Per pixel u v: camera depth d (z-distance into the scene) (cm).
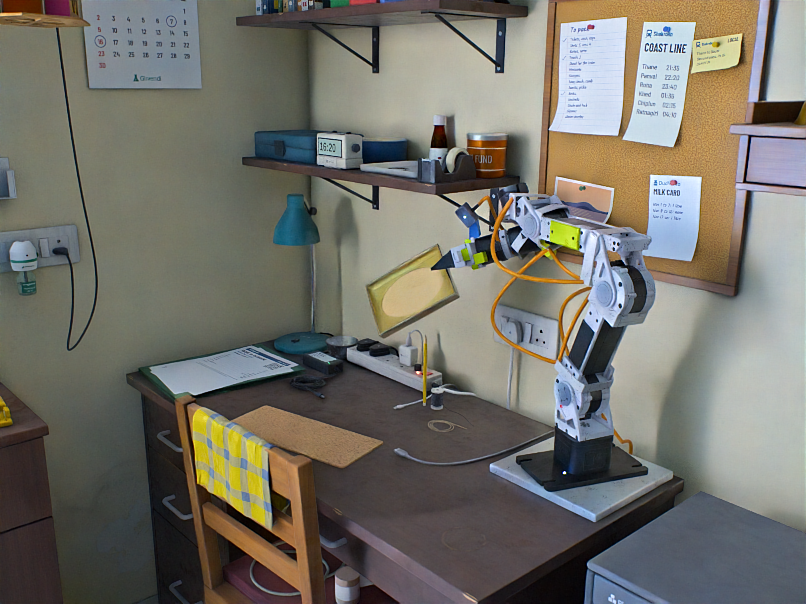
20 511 157.4
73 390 194.9
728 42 131.6
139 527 214.8
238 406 179.2
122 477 208.4
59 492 197.9
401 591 131.3
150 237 199.9
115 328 198.7
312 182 227.9
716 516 129.7
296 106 220.1
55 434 194.2
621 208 152.4
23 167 176.9
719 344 143.2
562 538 128.5
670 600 108.5
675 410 152.3
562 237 140.5
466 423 171.4
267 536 184.7
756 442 141.1
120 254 195.7
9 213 176.9
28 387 187.6
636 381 157.7
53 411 192.7
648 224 148.5
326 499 139.8
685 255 142.4
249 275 221.3
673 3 137.7
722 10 131.6
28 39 172.2
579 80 154.3
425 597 126.7
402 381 192.5
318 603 138.3
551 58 158.0
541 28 160.2
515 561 122.2
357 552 139.1
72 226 185.8
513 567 120.7
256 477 139.4
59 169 182.0
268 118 215.1
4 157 173.9
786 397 135.7
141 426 209.0
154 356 207.3
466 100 178.6
